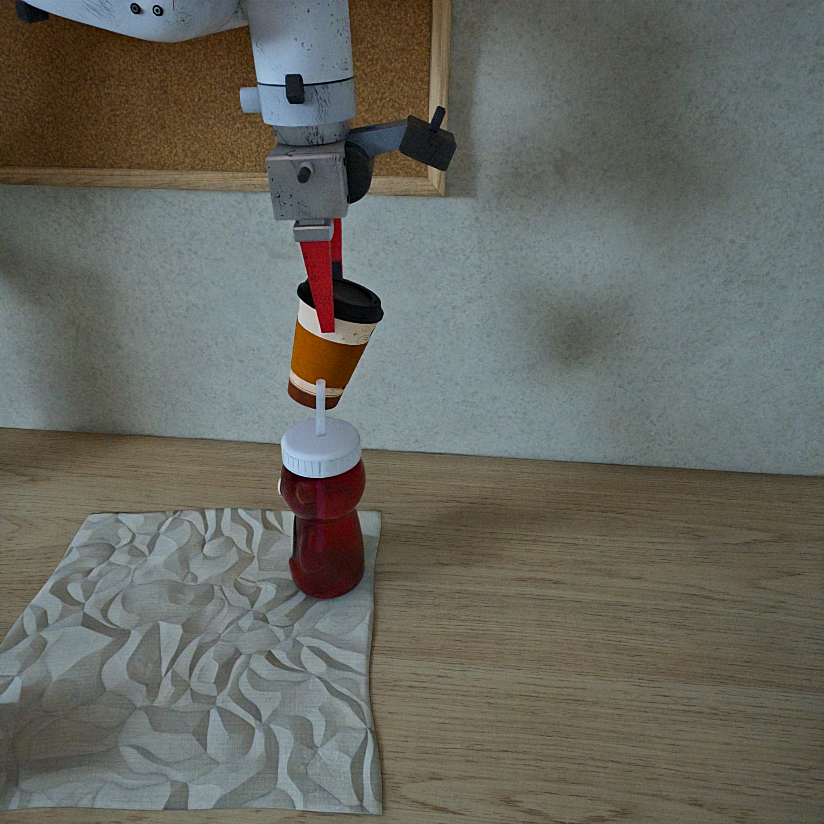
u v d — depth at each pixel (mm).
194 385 853
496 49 625
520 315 760
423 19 607
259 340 810
